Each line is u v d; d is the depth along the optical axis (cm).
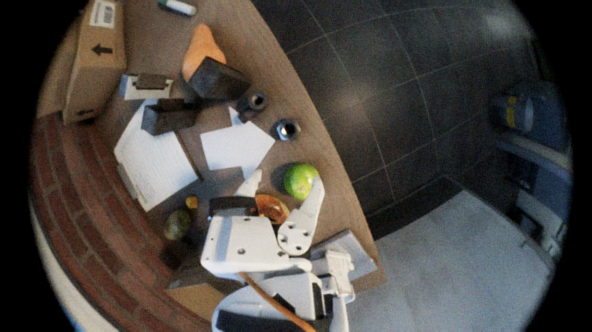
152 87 16.5
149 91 16.3
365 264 32.5
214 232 8.5
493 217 48.8
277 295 6.3
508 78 58.6
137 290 24.1
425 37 68.5
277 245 8.0
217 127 23.9
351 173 110.9
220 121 23.5
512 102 49.8
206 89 12.7
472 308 27.1
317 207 12.2
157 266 35.0
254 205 11.3
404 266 68.9
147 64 18.8
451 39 63.7
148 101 21.4
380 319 51.4
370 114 94.8
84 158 20.5
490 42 50.5
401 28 69.1
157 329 21.5
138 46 16.7
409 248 76.3
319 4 68.1
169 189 28.7
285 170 26.3
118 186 32.1
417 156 103.1
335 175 26.2
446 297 40.5
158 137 24.3
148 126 14.0
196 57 14.2
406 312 47.3
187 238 34.3
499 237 38.7
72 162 15.7
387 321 48.7
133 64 18.2
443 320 32.9
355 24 72.4
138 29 14.9
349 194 27.4
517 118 48.2
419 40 70.4
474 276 37.4
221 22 17.0
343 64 84.0
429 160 103.5
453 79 77.0
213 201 10.1
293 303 5.7
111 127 23.6
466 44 61.4
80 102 11.3
